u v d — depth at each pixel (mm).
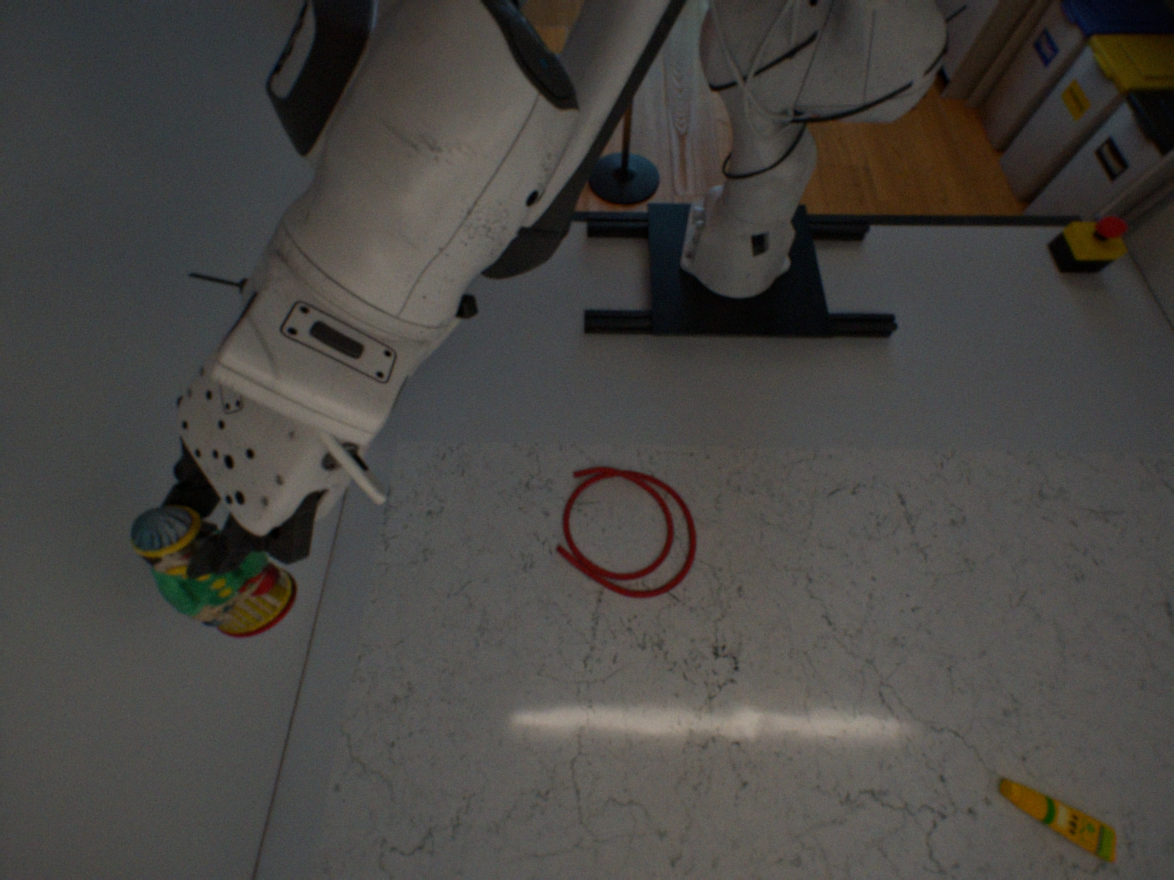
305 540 296
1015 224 948
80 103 352
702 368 811
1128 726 606
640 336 837
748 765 586
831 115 562
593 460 743
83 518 357
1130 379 806
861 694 618
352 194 204
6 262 309
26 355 320
